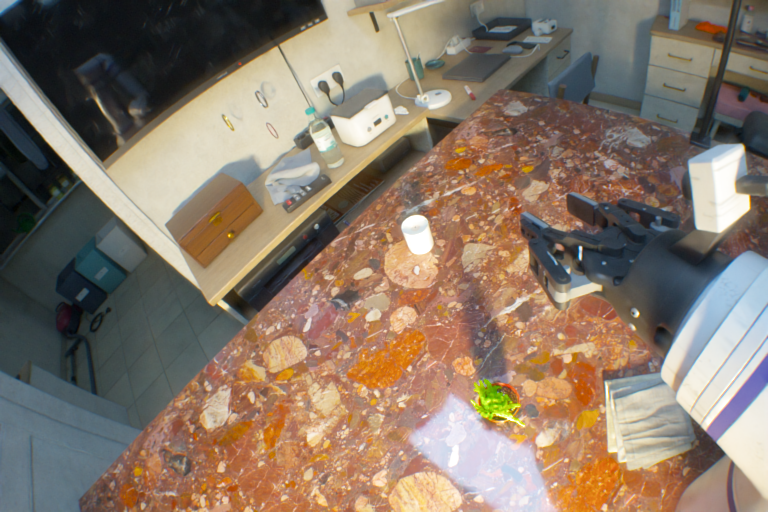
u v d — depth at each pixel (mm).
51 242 2356
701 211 110
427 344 567
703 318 109
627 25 1536
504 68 1304
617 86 1918
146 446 589
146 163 916
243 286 938
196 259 904
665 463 304
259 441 536
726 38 402
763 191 84
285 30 985
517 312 546
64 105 627
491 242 661
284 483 472
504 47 1478
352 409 531
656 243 153
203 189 997
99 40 618
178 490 502
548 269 204
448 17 1535
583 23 1760
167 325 2054
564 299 194
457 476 409
